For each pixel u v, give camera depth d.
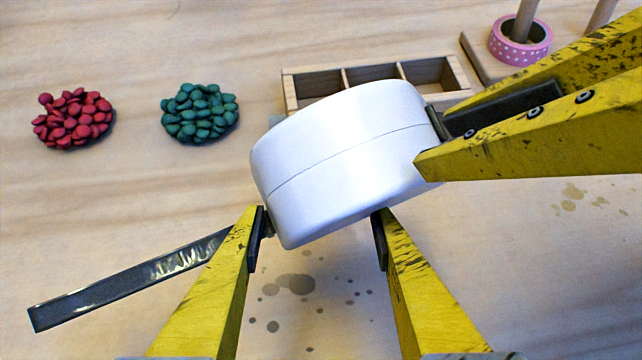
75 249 0.278
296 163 0.139
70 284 0.265
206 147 0.323
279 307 0.255
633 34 0.095
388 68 0.329
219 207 0.294
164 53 0.385
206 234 0.283
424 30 0.395
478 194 0.295
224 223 0.287
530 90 0.113
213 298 0.119
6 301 0.259
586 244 0.273
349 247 0.275
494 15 0.406
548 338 0.241
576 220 0.282
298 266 0.269
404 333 0.119
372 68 0.327
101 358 0.240
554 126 0.089
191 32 0.401
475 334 0.105
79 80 0.368
